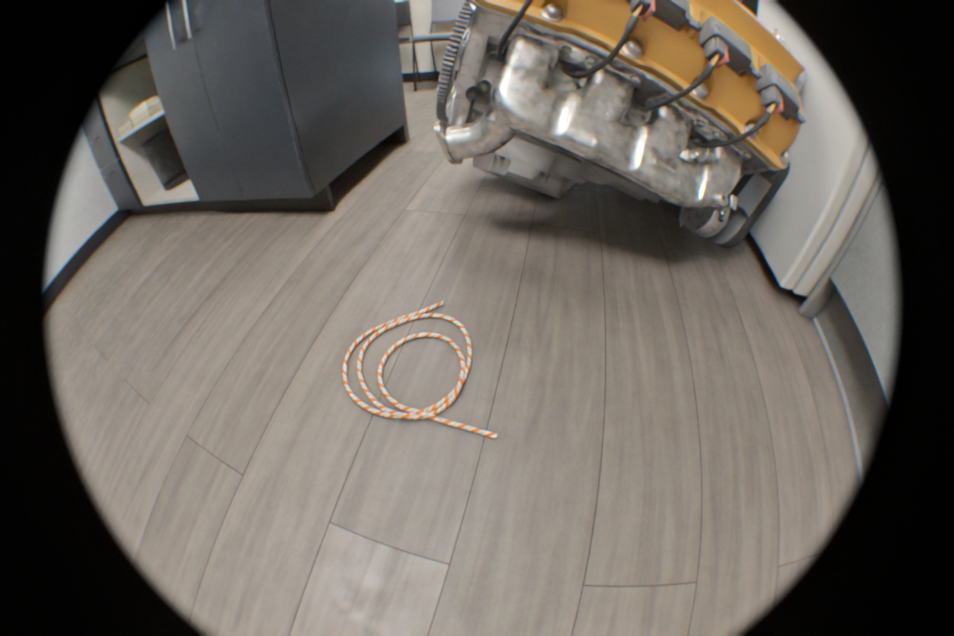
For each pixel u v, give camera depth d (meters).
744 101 0.348
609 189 0.979
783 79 0.278
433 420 0.487
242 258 0.799
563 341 0.582
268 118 0.641
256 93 0.588
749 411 0.444
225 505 0.362
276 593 0.280
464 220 0.853
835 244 0.451
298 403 0.503
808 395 0.436
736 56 0.284
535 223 0.837
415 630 0.268
